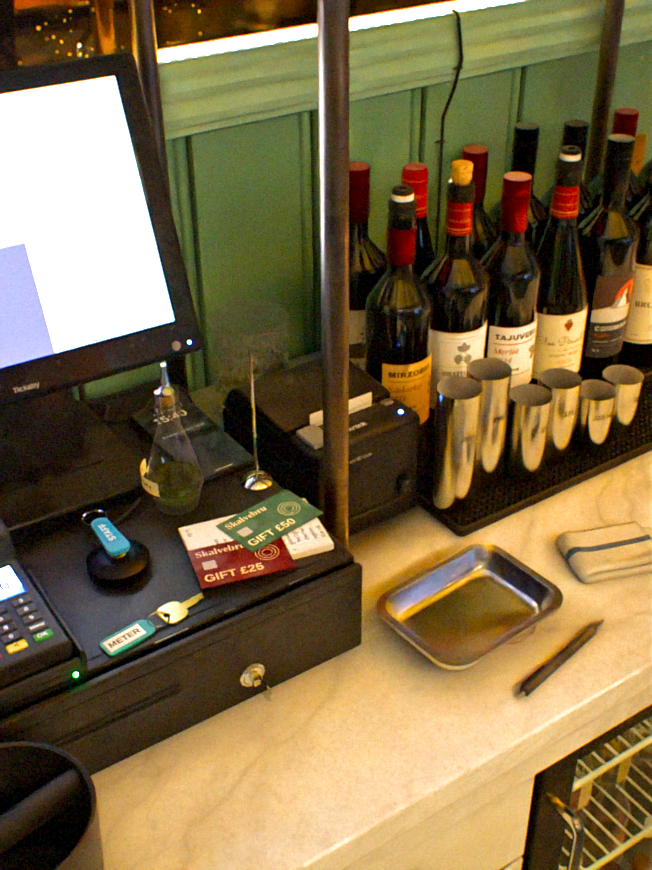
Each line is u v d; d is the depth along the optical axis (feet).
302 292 4.870
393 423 3.744
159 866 2.790
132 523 3.388
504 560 3.658
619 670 3.346
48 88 3.172
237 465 3.600
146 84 3.722
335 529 3.564
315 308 4.962
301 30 4.156
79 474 3.485
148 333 3.410
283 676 3.255
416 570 3.743
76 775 2.593
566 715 3.210
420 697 3.261
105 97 3.251
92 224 3.281
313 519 3.360
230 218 4.454
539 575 3.577
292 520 3.349
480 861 3.556
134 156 3.320
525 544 3.855
